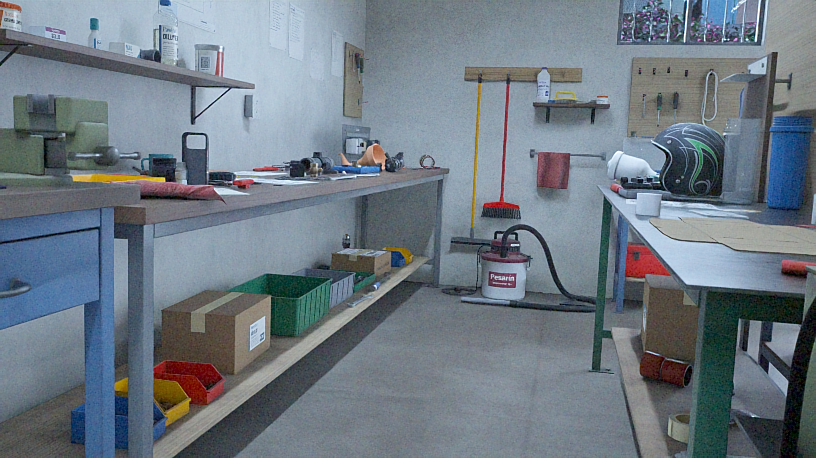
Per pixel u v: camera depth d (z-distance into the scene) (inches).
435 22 194.66
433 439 94.50
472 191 197.02
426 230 201.08
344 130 165.22
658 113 181.83
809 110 94.41
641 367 96.10
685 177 97.51
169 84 104.31
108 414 51.96
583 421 103.04
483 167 195.67
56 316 84.05
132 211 55.33
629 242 183.52
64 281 46.55
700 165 96.53
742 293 30.71
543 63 189.33
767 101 92.32
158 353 99.49
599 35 185.46
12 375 77.90
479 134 195.02
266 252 142.32
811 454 24.56
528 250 195.18
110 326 51.50
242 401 83.64
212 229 119.82
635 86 184.10
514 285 182.65
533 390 115.47
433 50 195.55
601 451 92.94
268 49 137.18
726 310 32.38
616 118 186.57
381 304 173.35
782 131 80.80
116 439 68.82
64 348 85.77
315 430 95.90
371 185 118.43
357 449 90.46
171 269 108.04
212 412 78.84
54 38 74.04
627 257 176.77
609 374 125.54
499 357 133.04
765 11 177.51
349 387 113.33
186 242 111.82
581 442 95.55
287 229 152.38
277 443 91.32
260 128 135.86
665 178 99.07
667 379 94.25
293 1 147.76
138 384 58.46
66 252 46.56
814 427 24.43
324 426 97.37
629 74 184.77
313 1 158.92
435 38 195.10
